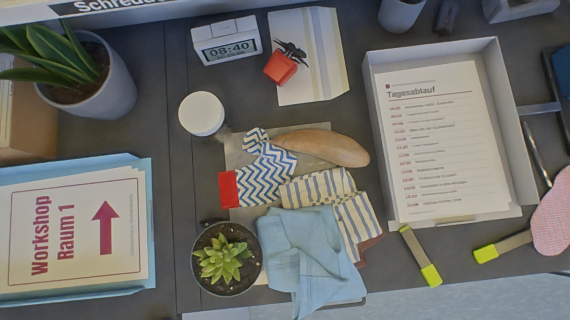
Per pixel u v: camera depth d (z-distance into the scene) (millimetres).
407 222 660
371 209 644
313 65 732
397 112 703
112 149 720
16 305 606
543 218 650
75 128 733
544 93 703
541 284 1460
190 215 685
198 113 620
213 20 769
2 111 696
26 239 685
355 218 644
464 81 710
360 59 735
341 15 757
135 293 661
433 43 669
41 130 686
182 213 687
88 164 697
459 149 682
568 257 638
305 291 625
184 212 687
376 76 721
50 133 711
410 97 708
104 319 654
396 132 695
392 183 676
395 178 677
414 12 671
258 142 676
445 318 1451
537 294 1453
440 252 651
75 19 740
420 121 697
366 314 1468
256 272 561
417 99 706
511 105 644
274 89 730
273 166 690
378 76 721
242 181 689
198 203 689
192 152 711
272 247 644
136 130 726
